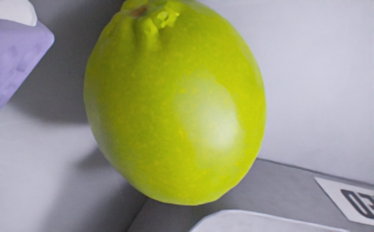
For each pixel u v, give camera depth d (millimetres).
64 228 305
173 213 273
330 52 276
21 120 259
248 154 217
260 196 271
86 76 217
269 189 281
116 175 291
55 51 243
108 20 240
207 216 252
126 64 201
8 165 272
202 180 211
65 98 258
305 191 295
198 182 211
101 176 289
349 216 291
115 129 206
